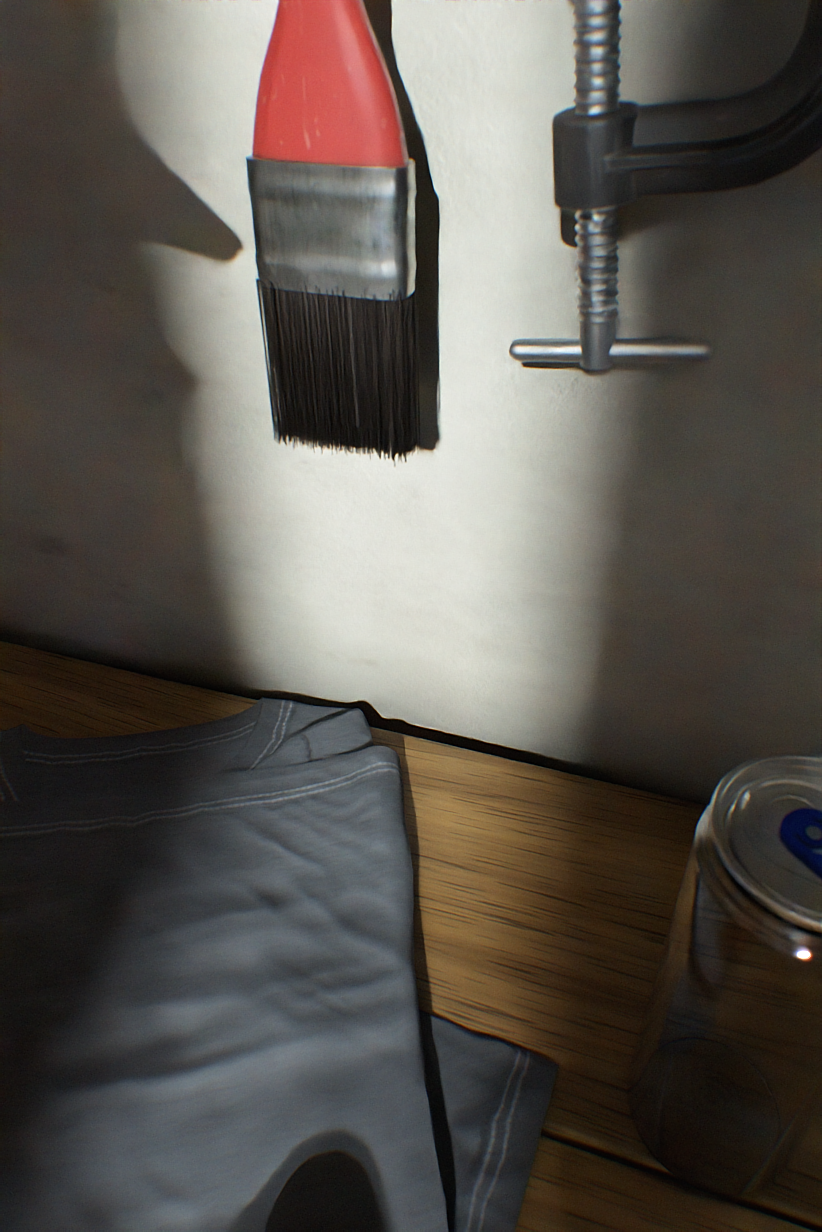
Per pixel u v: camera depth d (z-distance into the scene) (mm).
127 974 361
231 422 403
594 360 278
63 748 465
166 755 460
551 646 423
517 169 301
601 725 444
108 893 389
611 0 223
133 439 427
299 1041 333
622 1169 313
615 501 366
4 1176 306
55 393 425
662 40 267
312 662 483
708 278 303
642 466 352
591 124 233
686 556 371
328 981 354
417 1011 343
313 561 438
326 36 246
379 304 284
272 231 280
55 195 362
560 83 282
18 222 375
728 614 381
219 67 312
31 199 366
